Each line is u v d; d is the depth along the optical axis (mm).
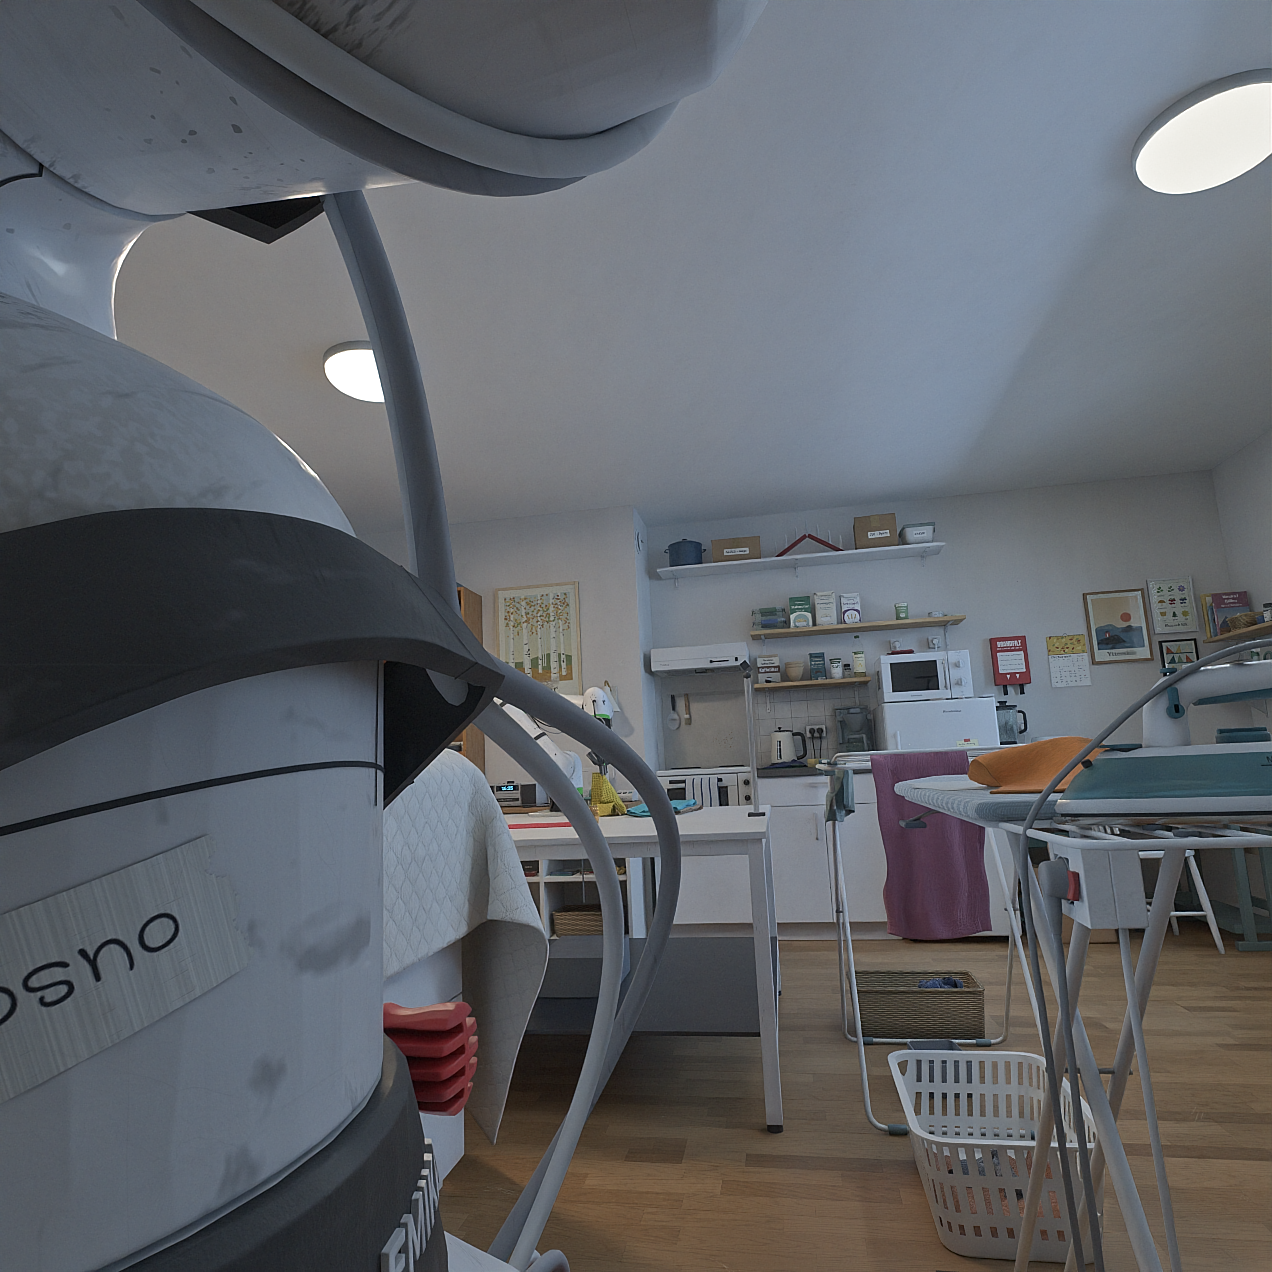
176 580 73
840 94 1904
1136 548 4694
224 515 82
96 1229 68
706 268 2550
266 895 85
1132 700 4582
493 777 4742
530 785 4442
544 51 115
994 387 3486
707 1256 1572
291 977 87
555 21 111
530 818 3263
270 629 76
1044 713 4661
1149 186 2172
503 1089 1949
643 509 4921
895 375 3332
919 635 4858
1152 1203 1681
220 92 116
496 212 2249
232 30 102
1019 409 3724
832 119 1977
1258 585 4305
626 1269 1543
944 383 3425
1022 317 2929
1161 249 2563
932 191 2248
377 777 114
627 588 4751
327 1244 83
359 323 2766
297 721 92
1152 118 2022
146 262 2392
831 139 2041
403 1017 159
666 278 2592
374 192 2150
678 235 2384
